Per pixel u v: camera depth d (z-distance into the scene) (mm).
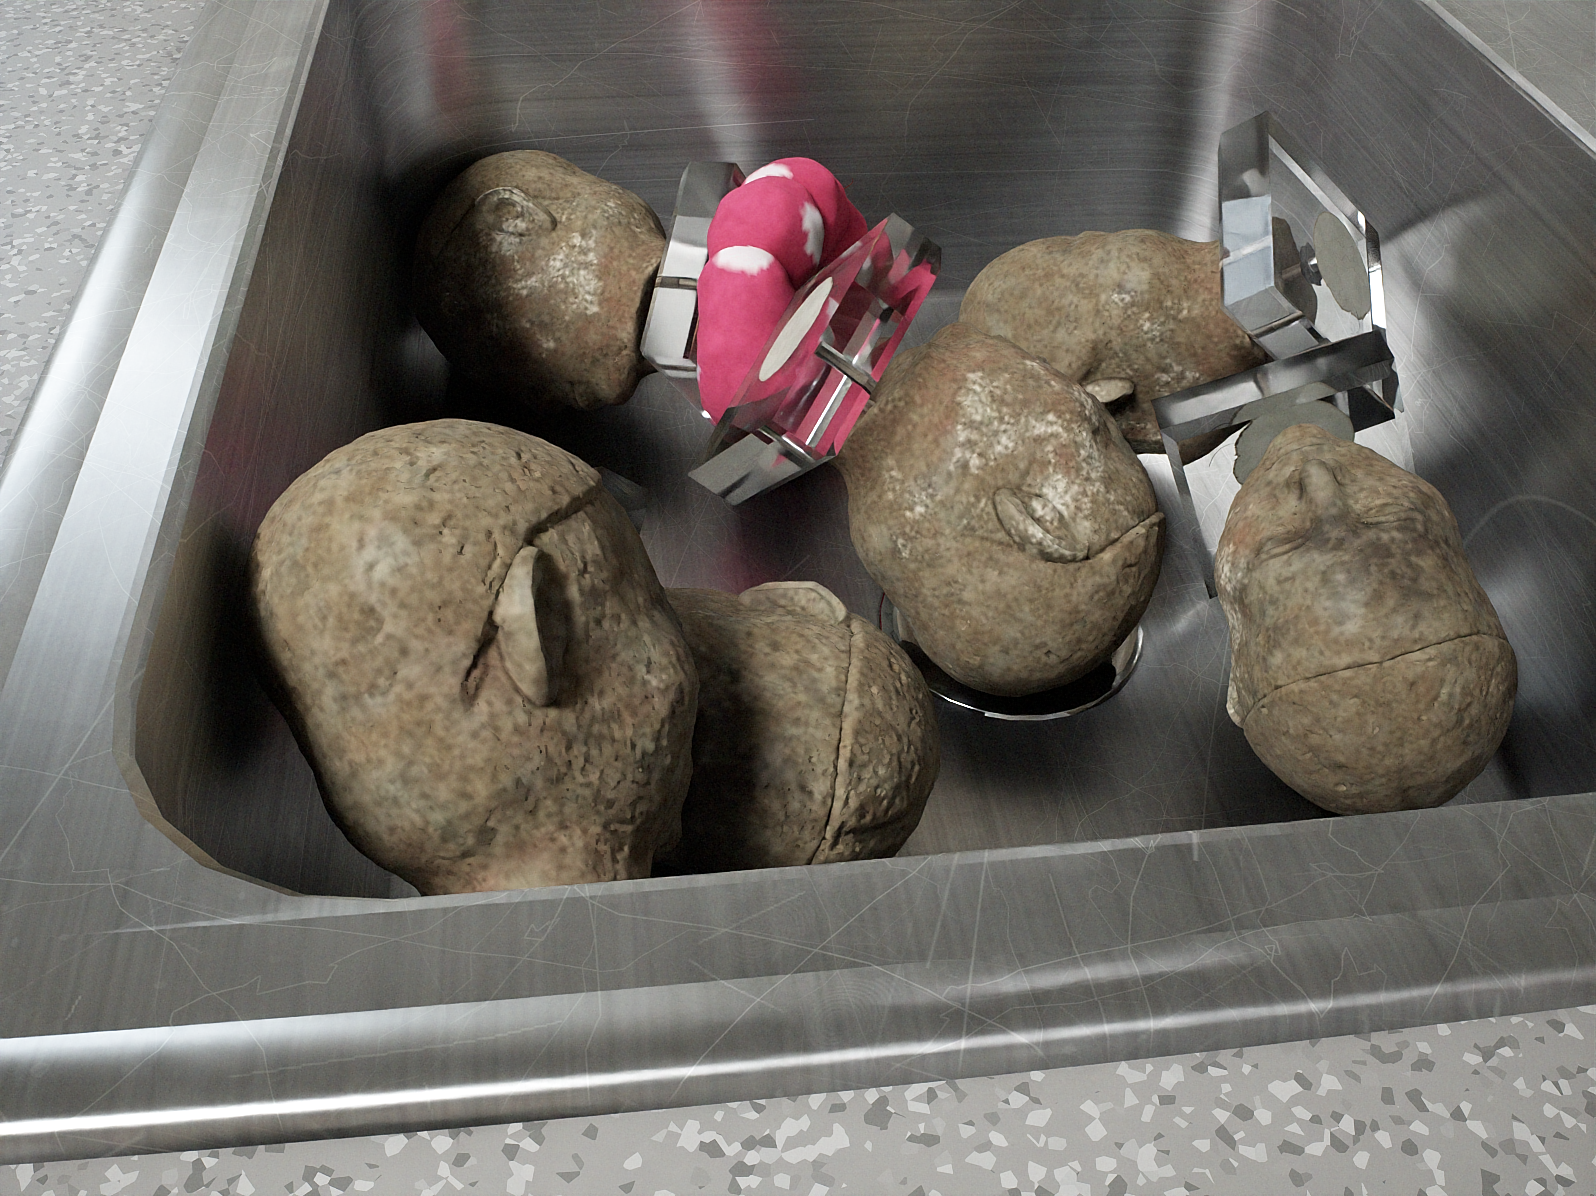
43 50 468
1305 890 234
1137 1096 210
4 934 222
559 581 323
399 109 592
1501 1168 203
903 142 653
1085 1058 214
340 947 222
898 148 654
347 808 313
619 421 619
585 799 323
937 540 462
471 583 308
